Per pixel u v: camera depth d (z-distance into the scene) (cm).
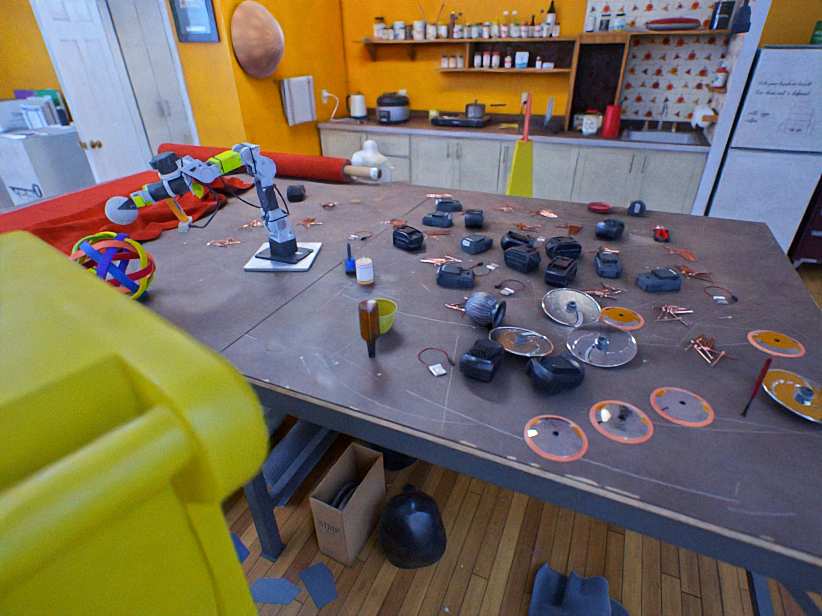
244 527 171.5
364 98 460.4
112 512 39.8
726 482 83.2
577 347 118.3
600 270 154.0
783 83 279.2
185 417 42.3
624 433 92.7
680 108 357.9
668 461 87.5
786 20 311.8
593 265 162.7
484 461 92.9
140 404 51.0
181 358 46.9
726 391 104.4
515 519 172.7
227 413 44.5
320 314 136.3
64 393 45.1
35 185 351.4
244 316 136.0
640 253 171.0
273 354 119.3
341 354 118.8
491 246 177.5
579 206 219.2
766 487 82.2
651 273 148.6
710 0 321.6
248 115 349.8
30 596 48.8
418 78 429.5
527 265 156.2
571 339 121.1
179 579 65.2
